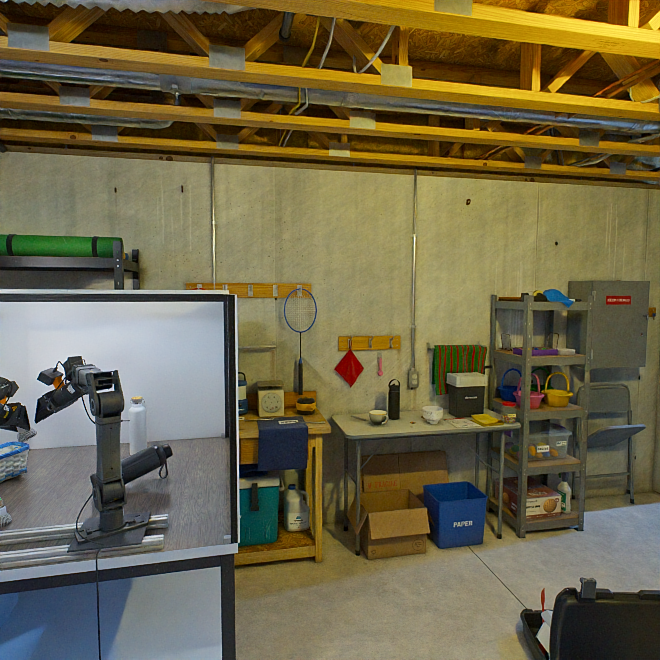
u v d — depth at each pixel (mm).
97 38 2093
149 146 2611
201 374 2364
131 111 2106
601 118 2307
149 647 1728
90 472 1927
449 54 2299
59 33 1601
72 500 1668
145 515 1480
